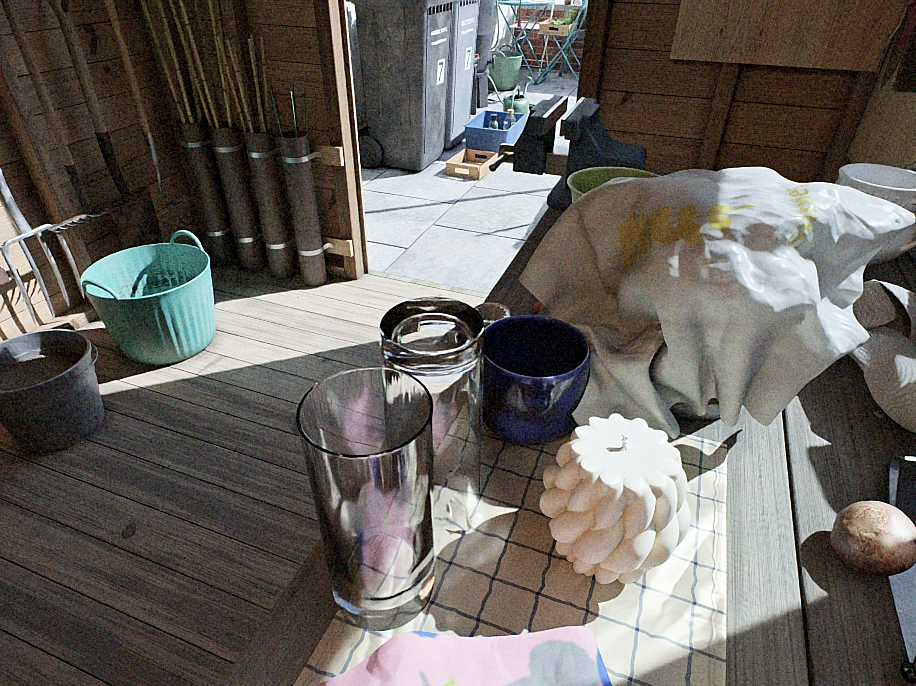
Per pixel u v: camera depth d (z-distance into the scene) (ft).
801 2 4.822
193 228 8.849
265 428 5.763
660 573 1.214
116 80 7.187
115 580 4.408
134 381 6.348
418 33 10.384
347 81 6.947
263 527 4.805
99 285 5.786
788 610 1.155
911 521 1.286
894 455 1.503
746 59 5.162
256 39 7.088
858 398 1.687
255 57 6.937
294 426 5.791
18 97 5.991
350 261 8.099
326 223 8.192
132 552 4.609
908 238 1.979
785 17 4.911
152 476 5.246
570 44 19.210
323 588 1.183
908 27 4.009
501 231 9.684
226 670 3.880
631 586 1.189
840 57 4.919
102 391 6.206
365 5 10.445
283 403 6.072
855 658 1.080
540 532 1.294
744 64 5.414
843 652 1.089
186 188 8.559
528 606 1.151
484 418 1.505
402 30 10.457
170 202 7.757
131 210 7.265
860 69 4.913
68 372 5.178
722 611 1.148
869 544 1.180
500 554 1.248
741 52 5.148
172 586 4.370
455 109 12.798
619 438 1.132
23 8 6.074
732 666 1.065
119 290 6.817
